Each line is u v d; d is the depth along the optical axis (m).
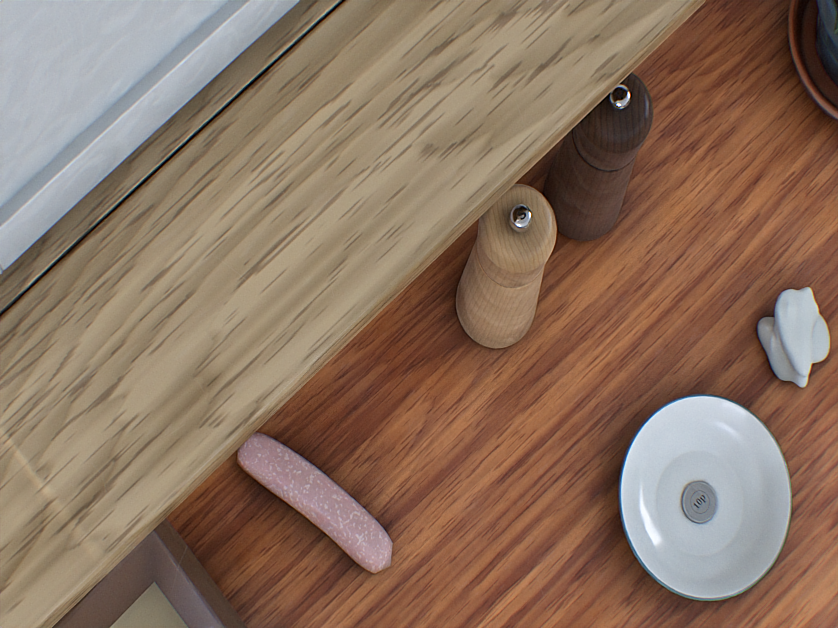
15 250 0.945
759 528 1.188
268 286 0.966
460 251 1.231
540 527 1.194
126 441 0.945
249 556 1.181
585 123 1.085
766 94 1.267
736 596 1.190
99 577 0.942
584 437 1.208
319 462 1.196
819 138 1.262
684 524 1.193
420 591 1.182
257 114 0.986
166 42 0.918
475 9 1.005
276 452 1.170
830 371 1.226
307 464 1.173
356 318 0.965
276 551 1.183
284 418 1.201
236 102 0.987
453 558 1.187
